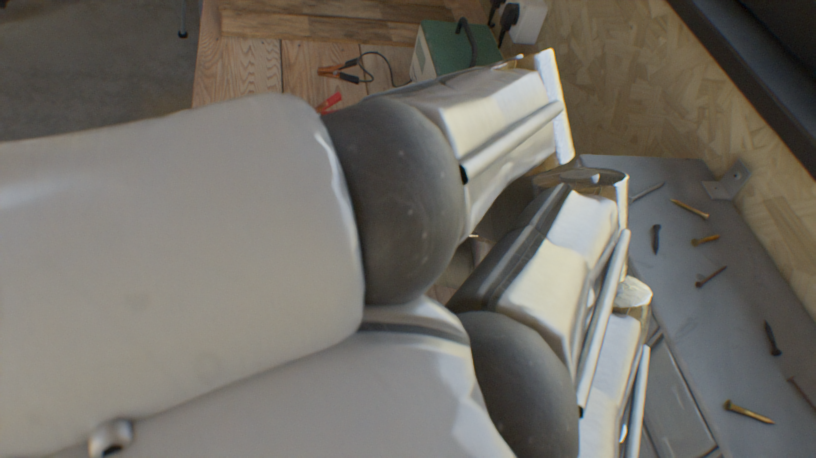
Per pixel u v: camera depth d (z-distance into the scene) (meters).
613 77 0.831
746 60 0.576
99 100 2.229
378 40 1.124
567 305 0.062
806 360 0.493
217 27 1.078
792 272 0.554
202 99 0.943
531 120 0.067
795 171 0.552
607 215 0.090
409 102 0.051
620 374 0.091
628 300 0.107
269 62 1.037
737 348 0.489
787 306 0.530
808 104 0.541
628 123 0.797
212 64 1.005
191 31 2.615
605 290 0.076
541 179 0.104
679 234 0.567
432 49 0.939
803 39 0.587
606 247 0.085
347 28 1.131
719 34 0.606
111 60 2.391
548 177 0.105
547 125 0.079
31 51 2.341
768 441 0.437
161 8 2.689
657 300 0.507
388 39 1.131
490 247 0.141
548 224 0.081
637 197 0.585
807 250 0.539
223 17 1.082
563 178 0.101
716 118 0.645
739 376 0.470
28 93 2.186
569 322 0.059
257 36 1.076
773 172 0.574
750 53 0.587
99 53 2.406
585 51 0.902
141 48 2.475
